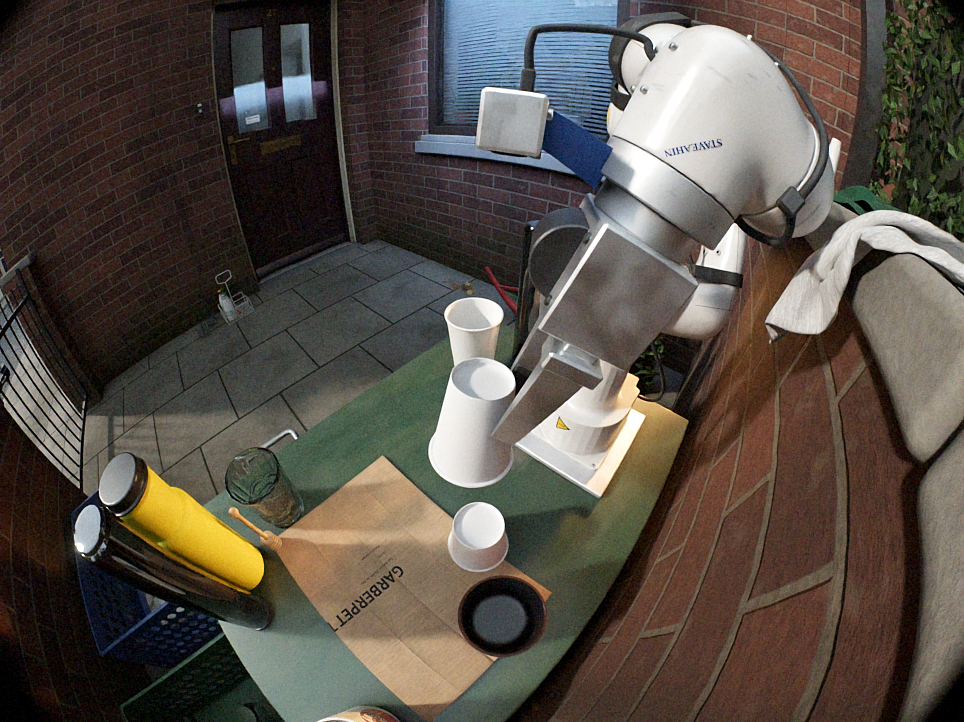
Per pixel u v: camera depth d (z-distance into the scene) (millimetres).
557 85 1246
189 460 957
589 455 449
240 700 365
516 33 1182
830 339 160
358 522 372
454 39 1387
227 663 370
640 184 120
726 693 64
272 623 249
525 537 372
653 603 234
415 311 1784
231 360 1429
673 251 137
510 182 1563
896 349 60
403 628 273
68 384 857
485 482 269
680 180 110
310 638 247
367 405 532
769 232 128
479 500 412
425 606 296
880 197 369
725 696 63
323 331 1632
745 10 480
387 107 1799
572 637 269
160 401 1161
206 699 303
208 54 922
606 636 273
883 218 72
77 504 487
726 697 62
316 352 1502
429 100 1607
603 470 435
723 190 106
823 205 94
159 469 888
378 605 291
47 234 593
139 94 735
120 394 1145
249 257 1924
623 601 320
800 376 197
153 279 1310
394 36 1435
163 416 1096
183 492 216
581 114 1266
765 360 315
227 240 1637
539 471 448
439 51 1408
